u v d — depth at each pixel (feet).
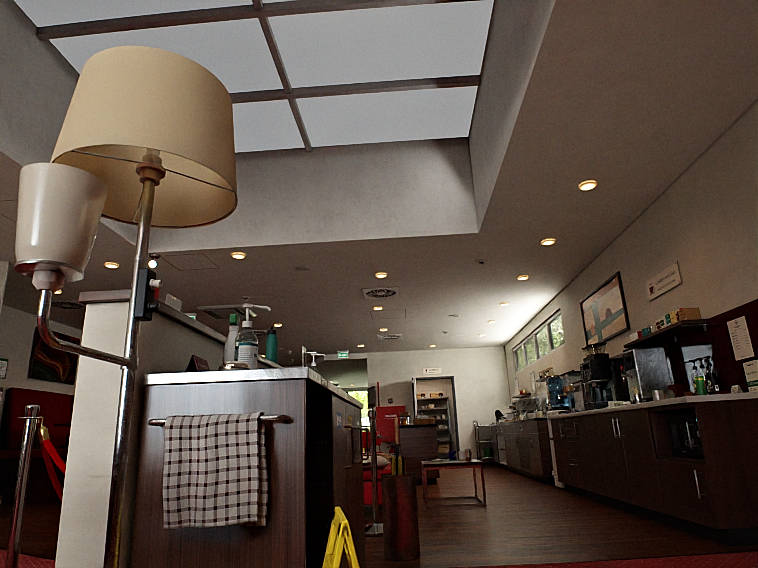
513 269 20.932
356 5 11.998
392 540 9.897
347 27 12.969
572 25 8.296
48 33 12.275
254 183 18.001
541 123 10.998
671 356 14.484
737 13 8.084
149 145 2.947
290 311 26.228
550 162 12.635
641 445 12.461
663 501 11.432
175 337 5.039
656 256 15.112
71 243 2.397
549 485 21.560
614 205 15.236
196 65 3.376
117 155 3.938
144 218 3.379
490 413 37.984
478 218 16.822
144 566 3.874
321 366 43.278
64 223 2.380
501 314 28.887
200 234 17.525
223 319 27.346
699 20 8.227
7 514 17.863
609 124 11.108
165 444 3.942
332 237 17.197
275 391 4.227
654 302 15.390
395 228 17.161
